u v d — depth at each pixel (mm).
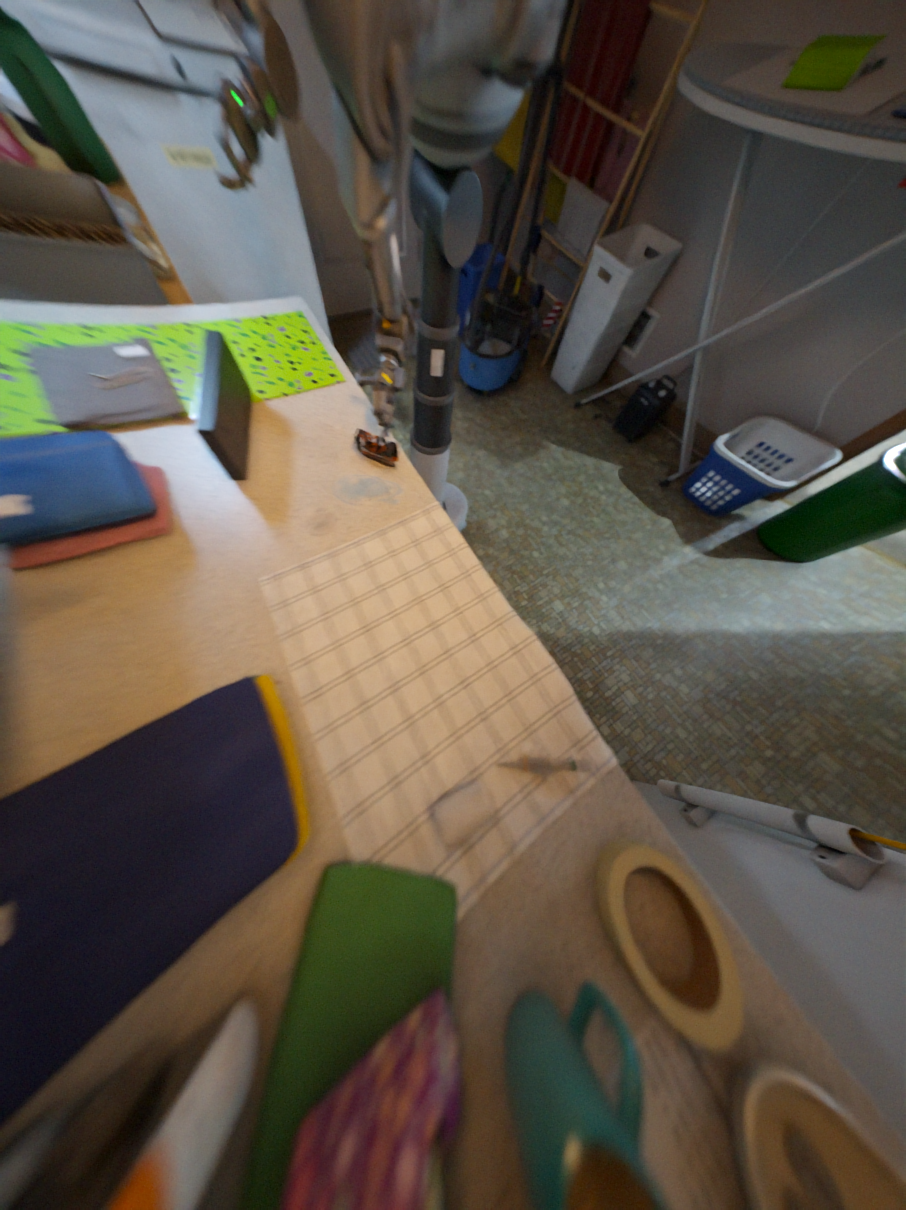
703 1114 295
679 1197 282
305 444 583
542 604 1448
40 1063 257
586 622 1425
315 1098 265
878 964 535
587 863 343
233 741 332
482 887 326
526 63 414
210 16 1335
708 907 322
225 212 1445
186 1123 226
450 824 312
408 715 388
